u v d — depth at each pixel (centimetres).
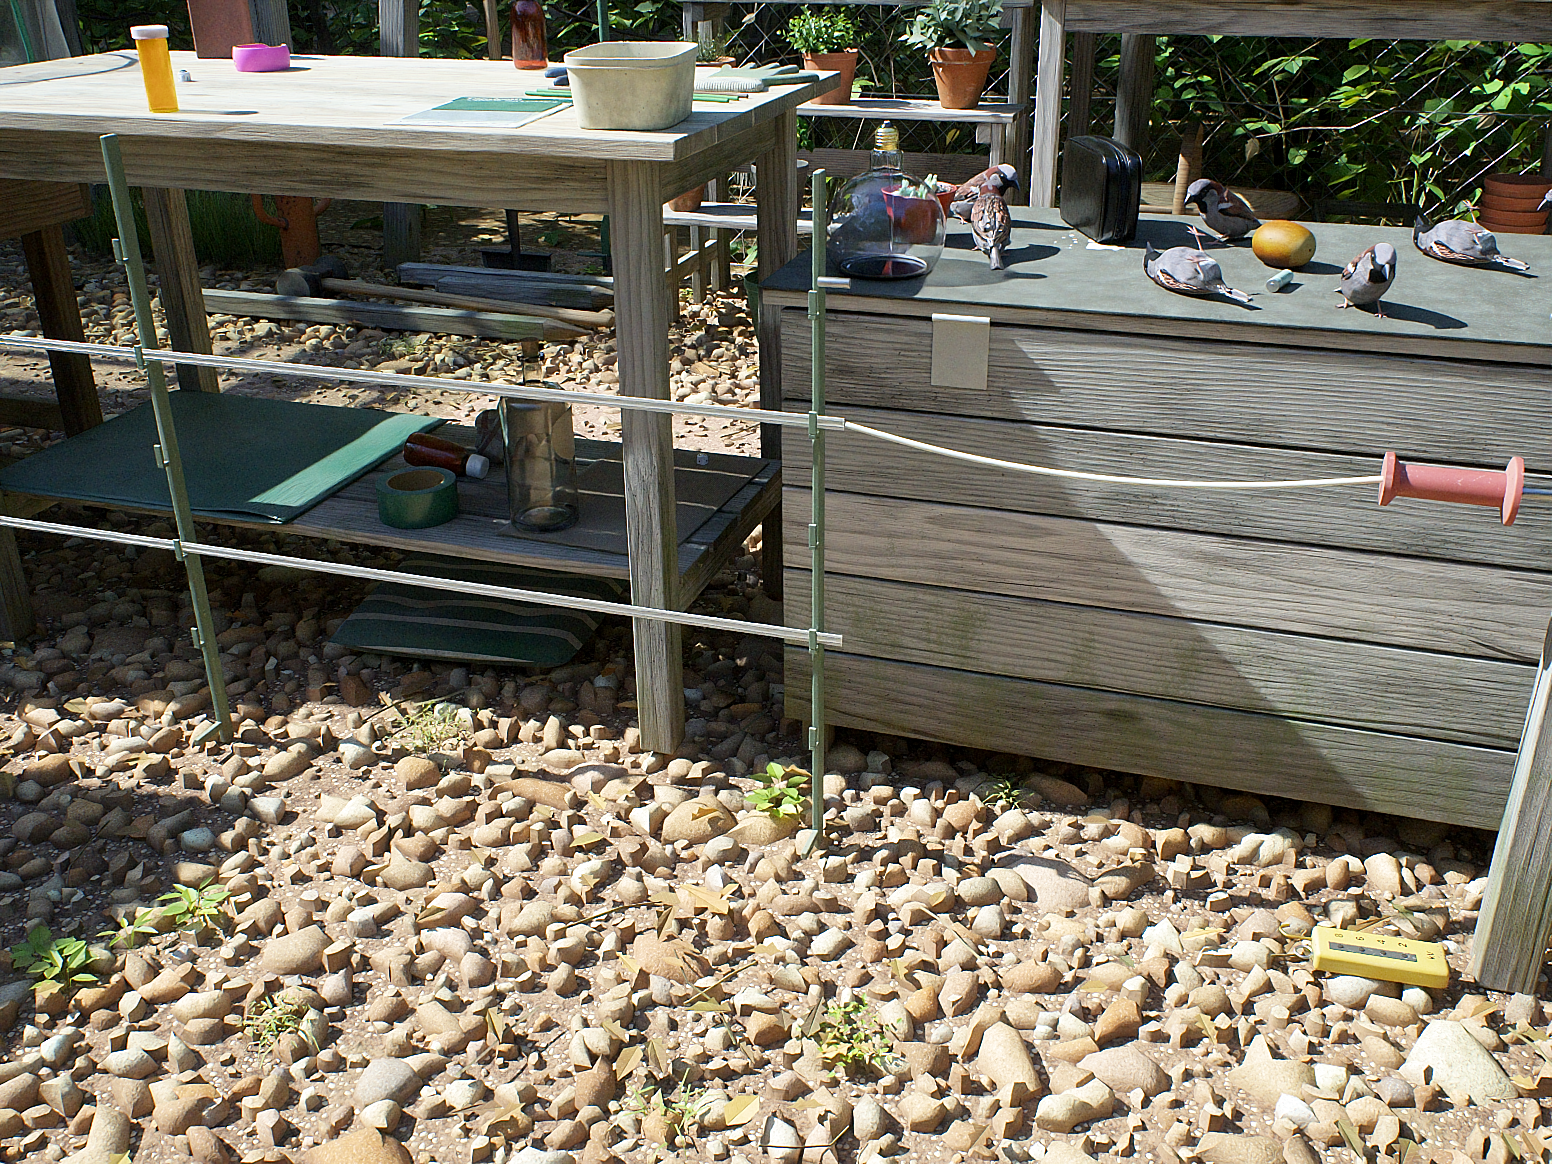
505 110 164.4
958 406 158.2
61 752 189.8
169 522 257.9
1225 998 144.8
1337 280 159.1
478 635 205.1
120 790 181.4
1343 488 149.1
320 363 333.0
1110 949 152.7
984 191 170.4
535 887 163.8
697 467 210.8
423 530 192.0
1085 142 177.6
